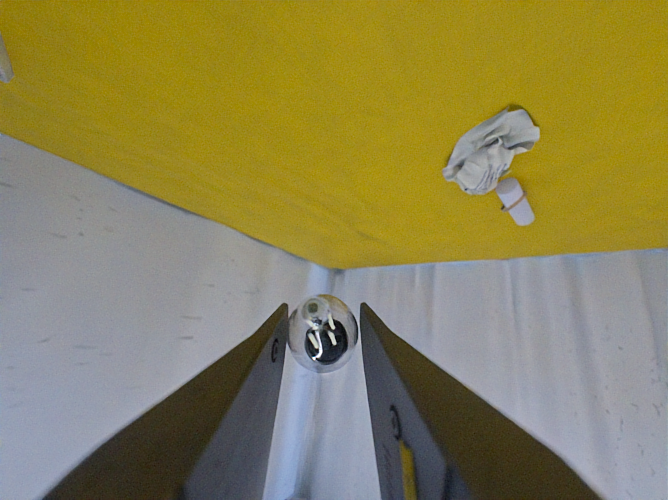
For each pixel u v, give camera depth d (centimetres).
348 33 17.7
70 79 25.0
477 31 16.6
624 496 39.0
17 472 36.0
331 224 53.3
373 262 80.1
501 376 53.3
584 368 45.7
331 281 95.2
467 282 65.6
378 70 20.0
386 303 80.9
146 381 48.4
